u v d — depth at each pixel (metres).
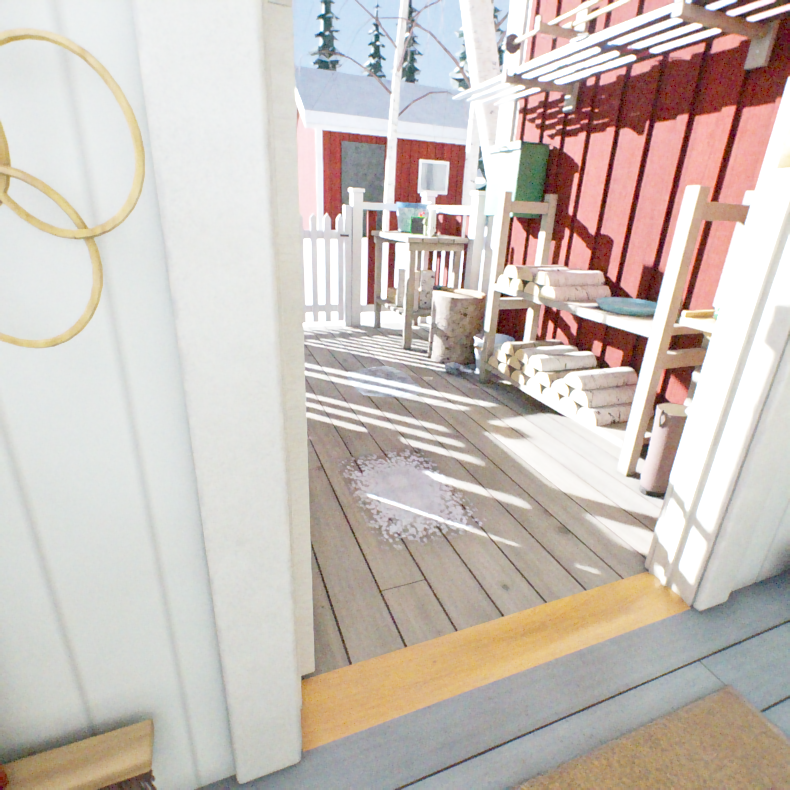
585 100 2.074
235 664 0.642
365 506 1.434
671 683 0.930
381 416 2.061
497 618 1.060
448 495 1.509
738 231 1.481
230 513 0.557
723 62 1.543
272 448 0.546
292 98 0.552
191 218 0.433
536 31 1.968
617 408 1.823
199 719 0.681
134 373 0.482
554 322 2.409
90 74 0.388
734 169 1.544
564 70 1.931
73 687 0.586
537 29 1.958
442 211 3.234
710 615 1.095
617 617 1.068
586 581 1.180
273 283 0.482
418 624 1.035
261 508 0.570
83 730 0.614
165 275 0.460
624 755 0.793
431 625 1.034
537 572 1.202
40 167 0.397
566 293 1.935
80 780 0.550
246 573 0.595
